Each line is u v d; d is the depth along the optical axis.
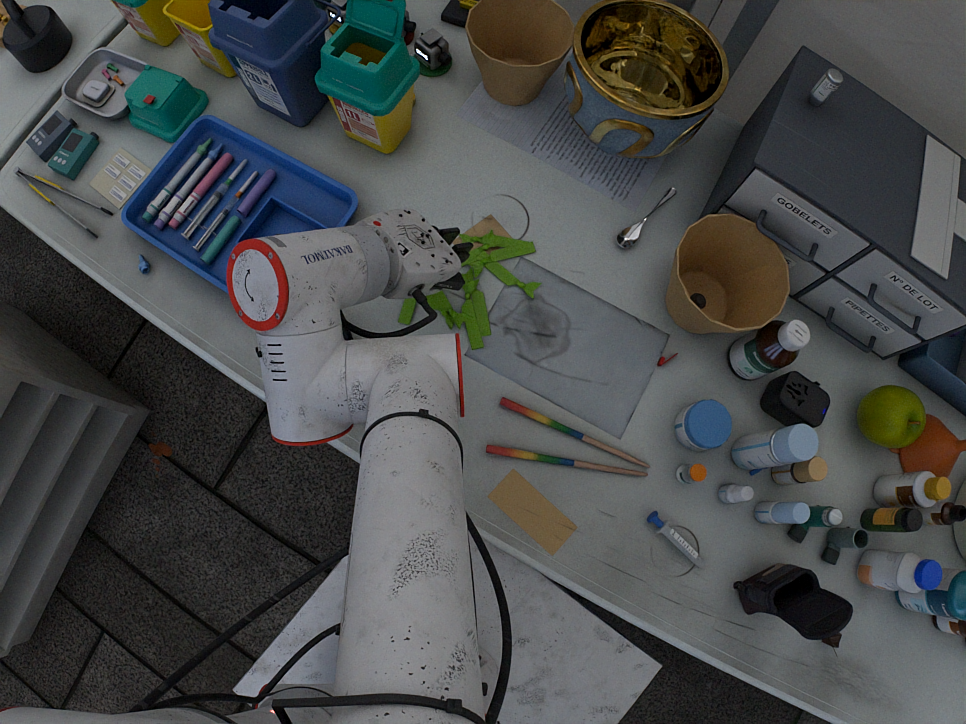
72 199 0.790
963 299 0.600
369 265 0.545
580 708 0.727
